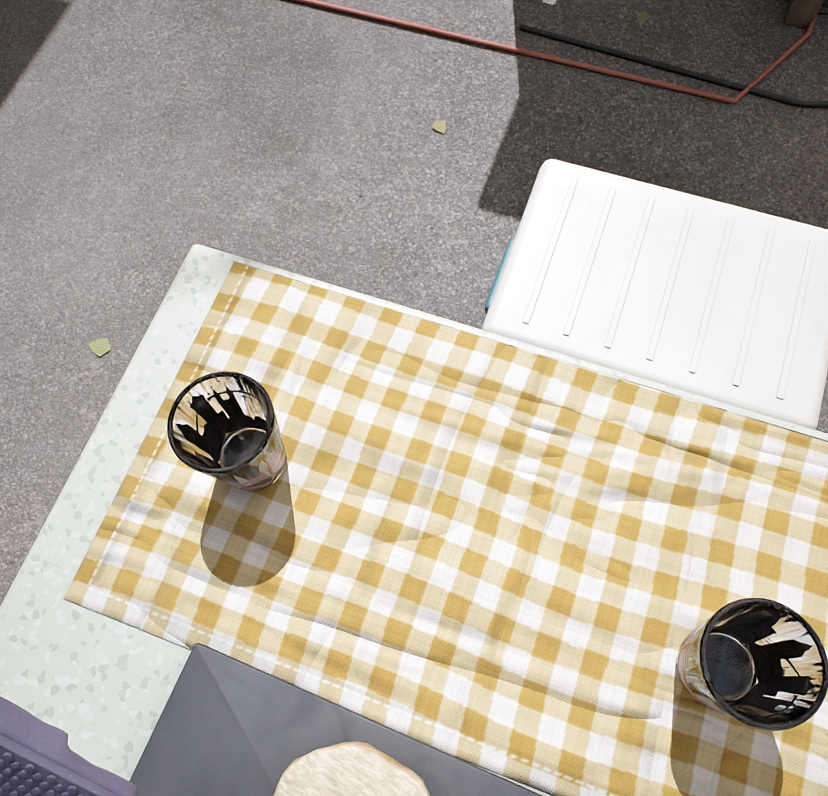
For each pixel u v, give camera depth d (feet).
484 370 1.301
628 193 3.140
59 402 4.068
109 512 1.244
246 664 1.124
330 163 4.545
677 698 1.101
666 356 2.870
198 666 1.124
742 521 1.187
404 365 1.312
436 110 4.649
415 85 4.728
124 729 1.125
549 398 1.277
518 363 1.303
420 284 4.218
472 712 1.107
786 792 1.051
